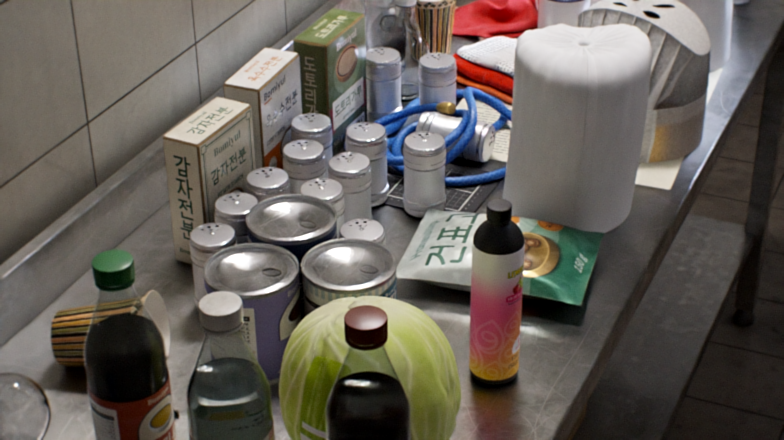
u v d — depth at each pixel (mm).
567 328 1624
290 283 1498
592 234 1749
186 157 1660
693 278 2822
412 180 1802
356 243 1567
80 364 1549
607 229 1794
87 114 1732
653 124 1913
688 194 1878
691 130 1948
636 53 1705
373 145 1803
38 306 1652
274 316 1500
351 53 1946
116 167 1815
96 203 1718
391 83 2017
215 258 1543
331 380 1311
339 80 1930
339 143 1974
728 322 3090
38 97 1636
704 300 2757
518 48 1743
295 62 1845
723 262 2869
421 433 1324
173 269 1735
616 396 2511
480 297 1482
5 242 1636
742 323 3072
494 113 2075
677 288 2793
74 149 1722
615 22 1916
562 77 1680
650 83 1899
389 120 2024
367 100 2040
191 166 1663
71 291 1697
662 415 2466
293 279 1502
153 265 1743
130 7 1769
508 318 1491
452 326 1630
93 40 1711
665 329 2678
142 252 1769
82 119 1725
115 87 1775
